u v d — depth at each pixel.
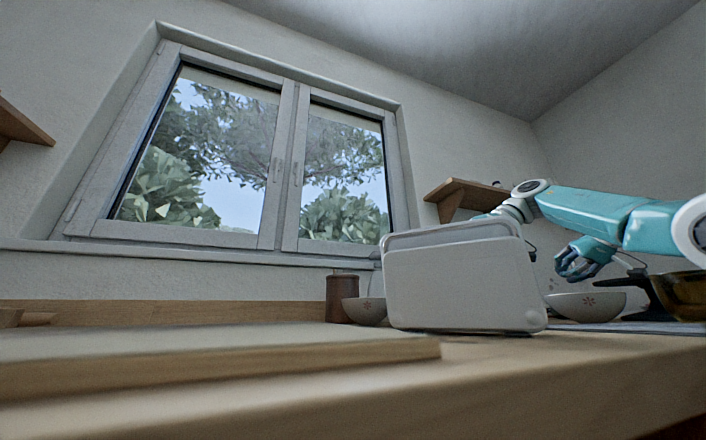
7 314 0.386
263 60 1.141
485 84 1.611
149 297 0.606
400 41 1.349
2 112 0.547
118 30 0.889
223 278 0.685
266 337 0.150
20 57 0.725
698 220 0.220
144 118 0.843
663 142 1.249
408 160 1.224
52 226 0.647
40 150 0.648
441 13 1.225
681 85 1.215
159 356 0.095
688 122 1.179
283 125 1.060
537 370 0.113
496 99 1.726
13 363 0.082
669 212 0.251
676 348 0.166
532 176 1.603
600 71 1.534
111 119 0.811
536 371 0.112
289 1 1.170
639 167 1.322
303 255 0.875
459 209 1.189
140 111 0.847
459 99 1.667
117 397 0.080
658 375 0.144
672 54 1.257
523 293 0.251
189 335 0.174
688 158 1.165
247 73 1.108
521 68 1.508
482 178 1.375
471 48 1.390
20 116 0.571
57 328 0.316
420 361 0.132
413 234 0.334
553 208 0.396
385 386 0.088
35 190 0.609
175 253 0.651
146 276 0.621
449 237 0.339
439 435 0.084
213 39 1.052
